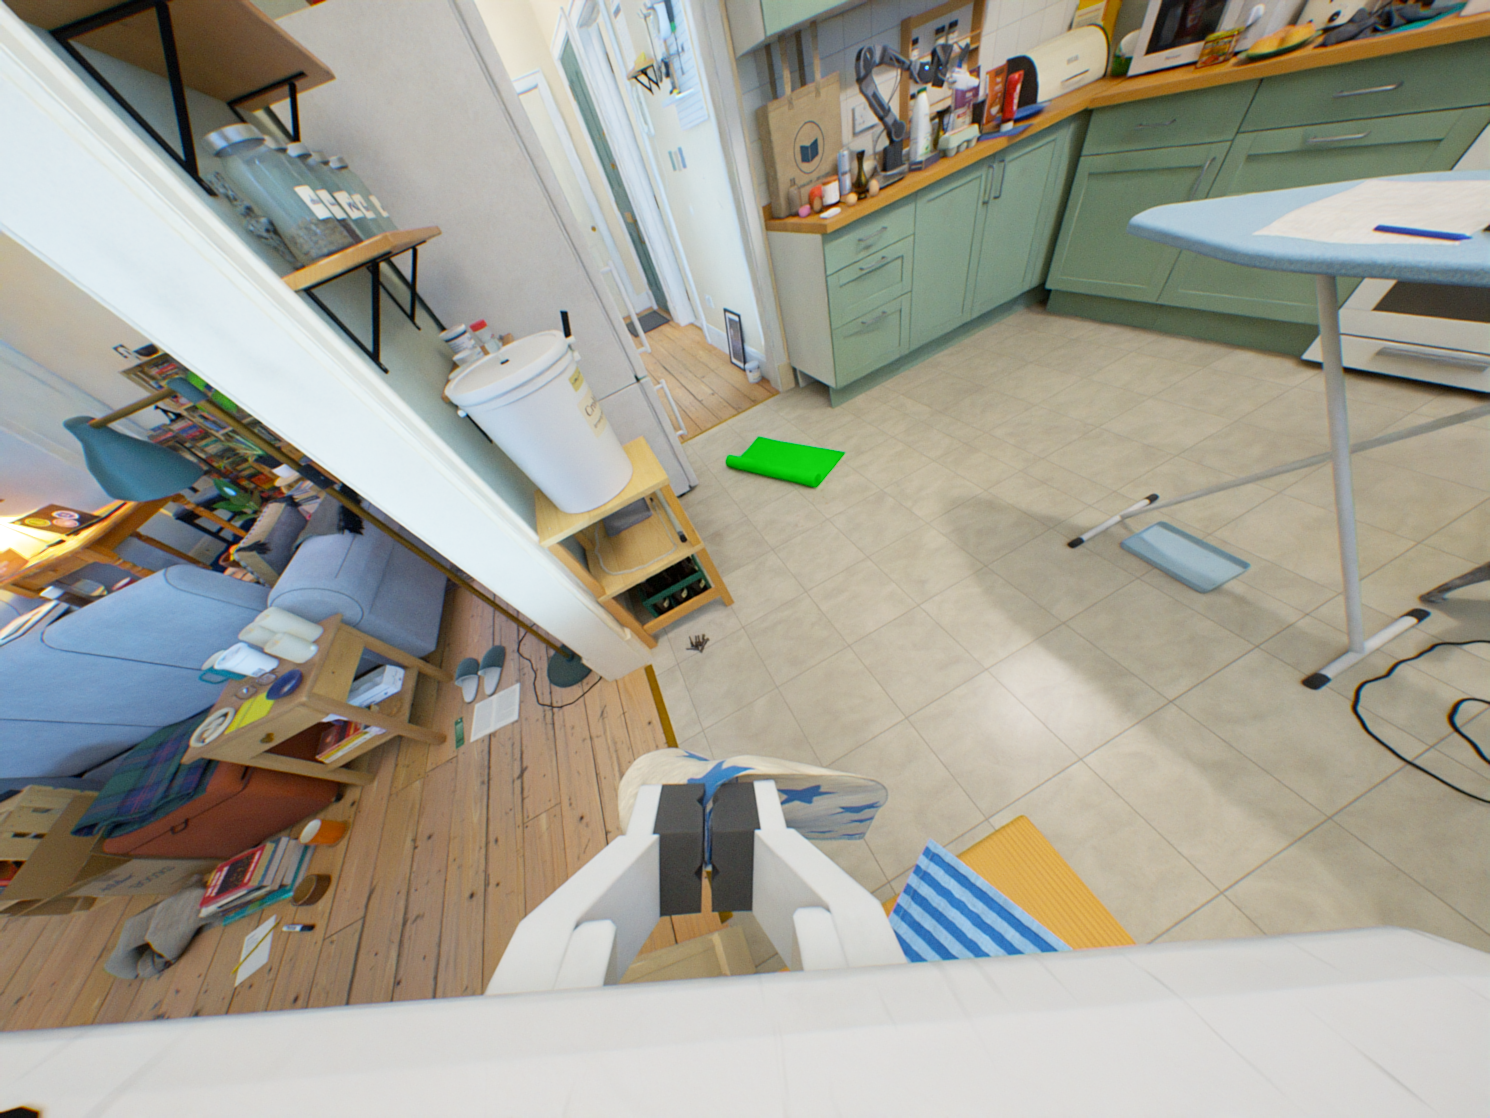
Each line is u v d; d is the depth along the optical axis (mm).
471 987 1080
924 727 1166
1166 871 857
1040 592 1323
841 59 1774
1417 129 1186
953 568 1474
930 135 1811
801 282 2018
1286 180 1427
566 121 3954
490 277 1338
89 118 483
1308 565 1149
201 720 1419
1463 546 1072
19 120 446
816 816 137
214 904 1344
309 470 907
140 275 542
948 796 1047
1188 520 1334
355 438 751
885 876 982
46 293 3161
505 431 924
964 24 1870
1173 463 1490
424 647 1844
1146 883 854
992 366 2209
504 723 1598
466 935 1164
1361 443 848
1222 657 1069
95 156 482
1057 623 1245
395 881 1326
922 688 1237
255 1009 1200
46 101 450
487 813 1387
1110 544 1359
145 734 1682
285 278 654
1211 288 1721
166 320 575
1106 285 2032
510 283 1368
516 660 1817
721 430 2619
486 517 951
